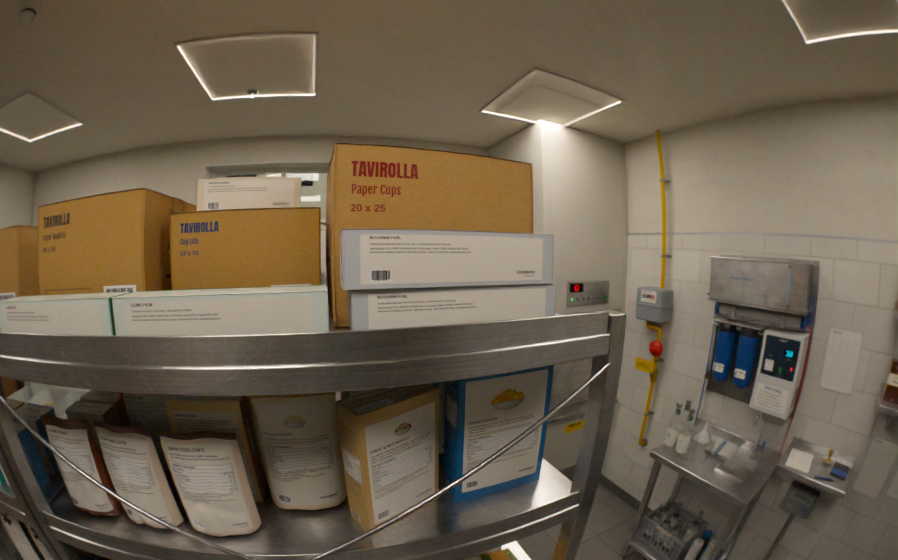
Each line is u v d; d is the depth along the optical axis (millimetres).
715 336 1580
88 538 241
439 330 405
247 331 382
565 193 2058
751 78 889
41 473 284
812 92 711
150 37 723
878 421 470
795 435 975
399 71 1401
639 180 2123
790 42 526
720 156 1462
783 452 1023
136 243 409
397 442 499
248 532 416
